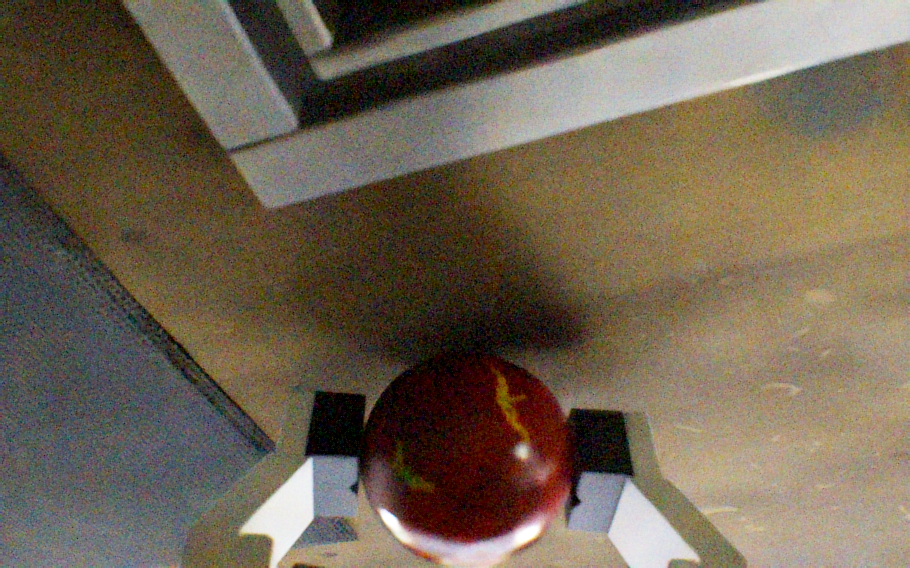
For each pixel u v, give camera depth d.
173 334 0.175
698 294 0.161
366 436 0.161
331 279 0.162
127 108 0.136
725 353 0.173
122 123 0.138
